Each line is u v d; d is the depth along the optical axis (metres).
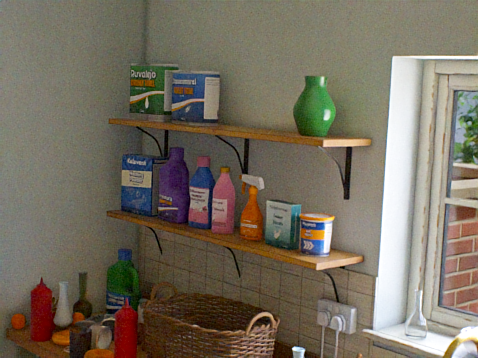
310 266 2.499
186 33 3.245
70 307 3.366
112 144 3.406
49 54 3.161
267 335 2.626
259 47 2.941
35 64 3.127
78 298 3.387
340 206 2.697
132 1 3.386
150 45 3.427
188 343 2.587
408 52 2.463
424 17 2.414
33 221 3.204
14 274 3.176
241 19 3.003
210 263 3.199
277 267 2.921
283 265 2.898
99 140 3.361
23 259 3.195
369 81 2.579
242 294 3.069
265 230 2.757
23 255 3.192
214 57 3.127
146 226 3.361
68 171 3.281
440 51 2.380
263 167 2.959
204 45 3.167
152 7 3.402
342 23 2.648
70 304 3.365
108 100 3.367
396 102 2.546
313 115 2.527
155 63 3.120
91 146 3.339
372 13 2.556
